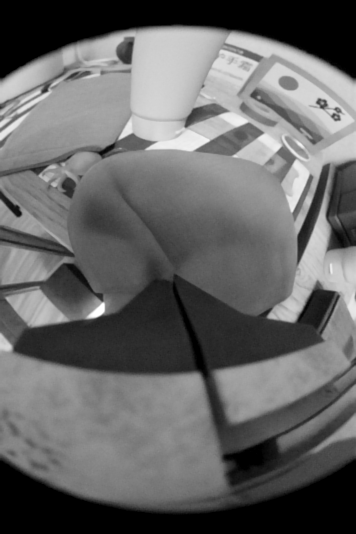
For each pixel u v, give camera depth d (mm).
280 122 137
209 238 109
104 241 70
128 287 81
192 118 111
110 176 69
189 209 105
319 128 101
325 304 115
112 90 86
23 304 730
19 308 722
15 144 69
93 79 76
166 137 101
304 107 83
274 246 112
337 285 154
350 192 118
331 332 104
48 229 92
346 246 148
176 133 98
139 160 76
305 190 139
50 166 87
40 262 762
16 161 74
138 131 93
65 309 577
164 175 89
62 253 551
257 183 102
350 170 129
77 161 81
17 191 83
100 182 63
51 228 92
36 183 87
